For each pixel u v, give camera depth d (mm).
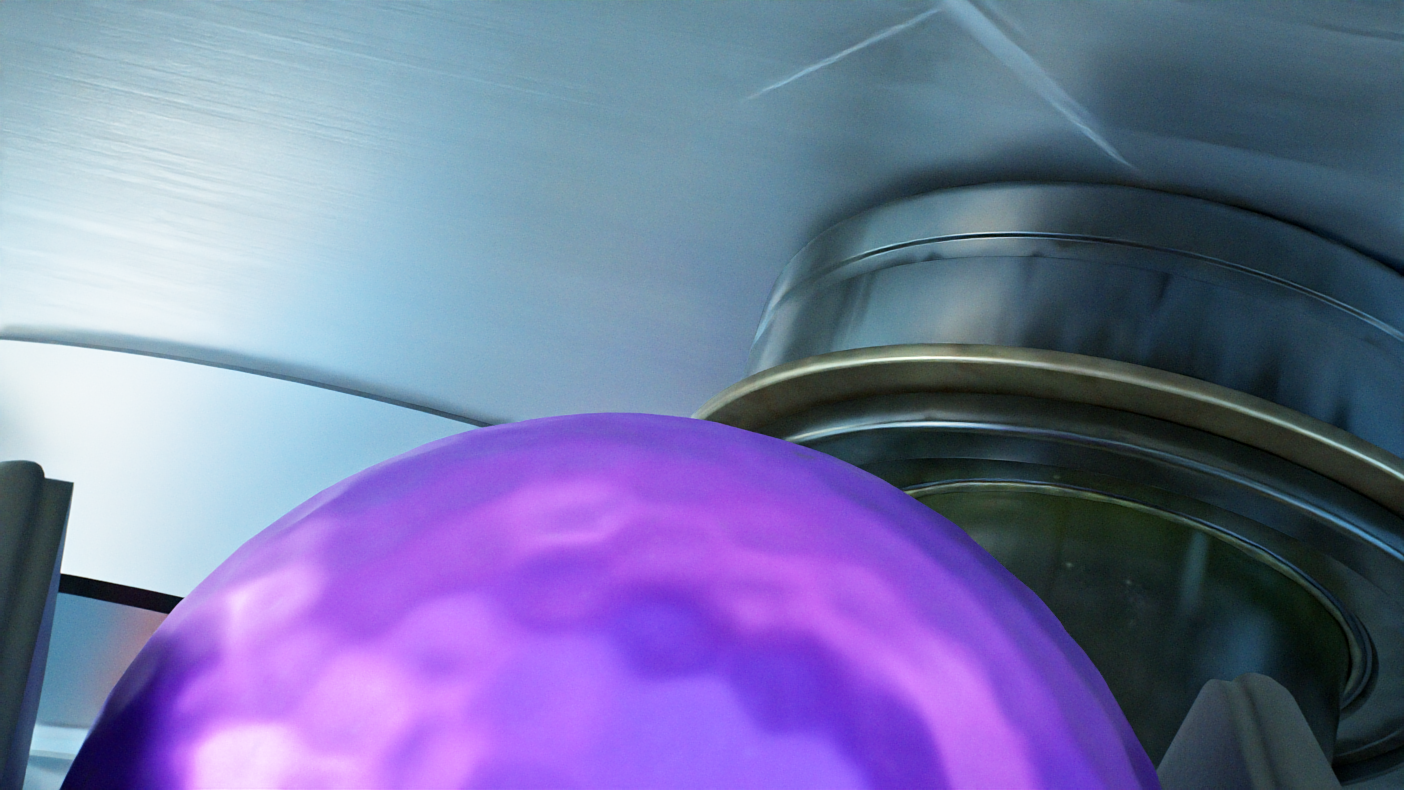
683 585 78
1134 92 141
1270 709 94
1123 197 146
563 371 190
